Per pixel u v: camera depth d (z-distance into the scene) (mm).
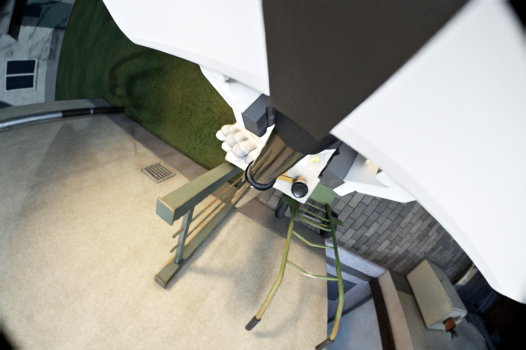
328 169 59
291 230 975
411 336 626
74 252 470
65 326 196
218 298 710
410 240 1308
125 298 476
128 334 351
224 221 1257
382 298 1241
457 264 1096
